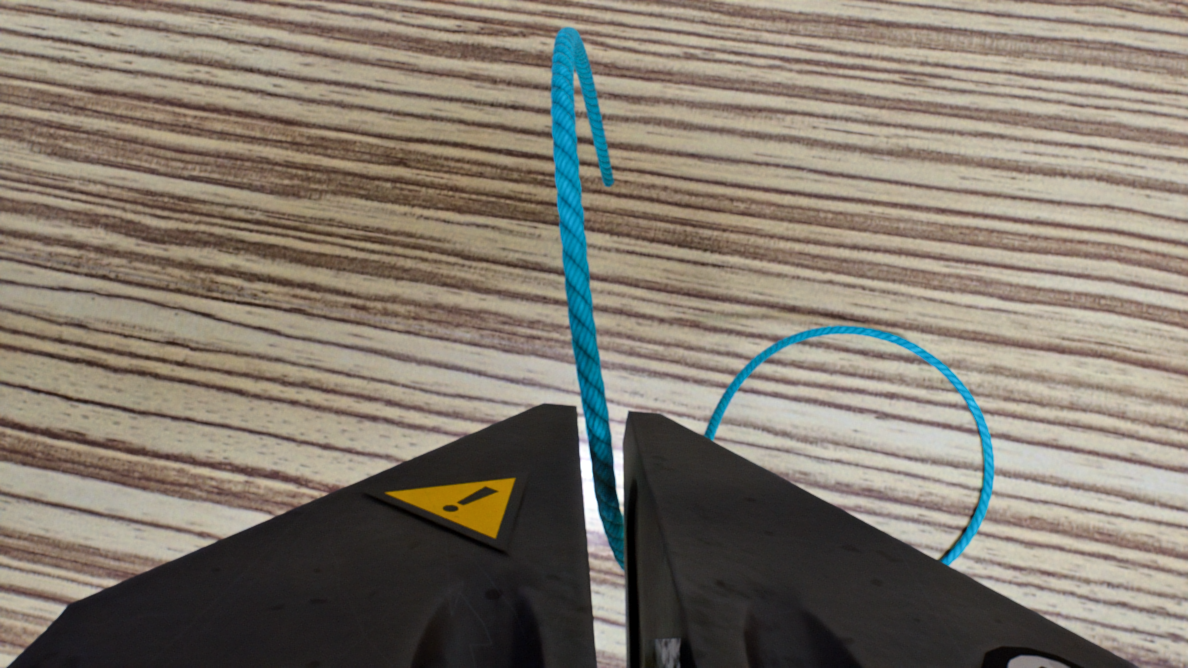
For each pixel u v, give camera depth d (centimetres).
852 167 28.5
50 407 29.3
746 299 27.9
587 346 8.6
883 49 29.1
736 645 5.2
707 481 7.8
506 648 5.2
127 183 30.7
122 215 30.4
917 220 27.9
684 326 28.0
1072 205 27.6
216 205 30.2
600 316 28.3
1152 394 26.3
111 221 30.4
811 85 29.1
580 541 6.3
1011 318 27.1
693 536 6.6
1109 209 27.5
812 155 28.6
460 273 29.0
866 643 5.4
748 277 28.1
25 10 32.3
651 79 29.7
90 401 29.3
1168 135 27.7
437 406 28.2
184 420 28.9
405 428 28.1
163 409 29.0
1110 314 26.9
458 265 29.0
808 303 27.7
